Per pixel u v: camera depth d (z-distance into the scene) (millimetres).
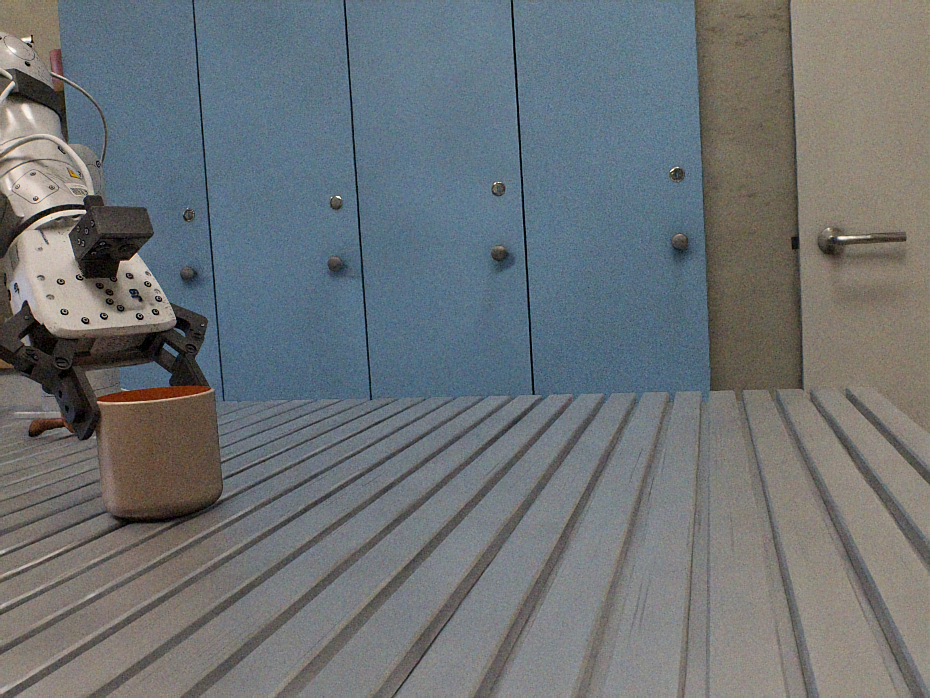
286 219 1648
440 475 672
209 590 446
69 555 518
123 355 669
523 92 1519
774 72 1892
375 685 332
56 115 732
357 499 614
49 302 609
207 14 1648
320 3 1592
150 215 1717
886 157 1685
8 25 2344
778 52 1886
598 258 1515
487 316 1573
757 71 1900
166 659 365
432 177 1573
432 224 1581
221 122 1662
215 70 1654
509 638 379
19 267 626
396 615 400
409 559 481
